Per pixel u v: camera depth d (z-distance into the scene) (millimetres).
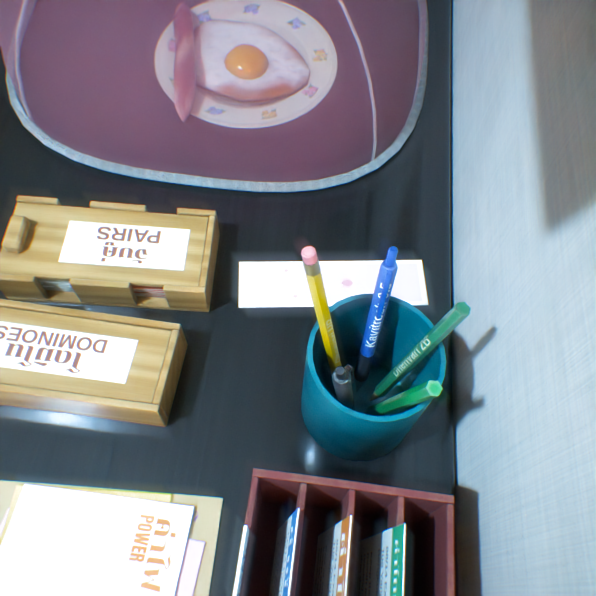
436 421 421
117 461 398
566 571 247
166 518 378
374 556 334
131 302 443
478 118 470
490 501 343
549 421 276
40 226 444
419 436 415
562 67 312
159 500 384
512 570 302
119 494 385
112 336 402
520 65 382
